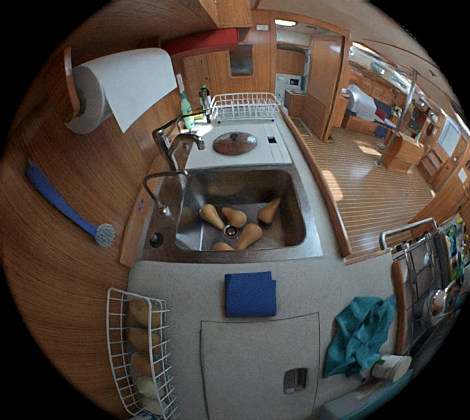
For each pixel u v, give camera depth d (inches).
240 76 52.76
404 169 66.62
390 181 64.17
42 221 3.61
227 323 10.61
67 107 2.15
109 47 2.69
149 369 5.94
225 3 4.36
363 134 95.40
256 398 5.66
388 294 9.43
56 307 2.83
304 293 11.57
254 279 12.52
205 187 22.71
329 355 7.28
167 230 15.82
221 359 8.59
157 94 7.20
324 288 11.55
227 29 7.75
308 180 18.76
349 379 4.80
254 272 13.09
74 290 5.38
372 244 45.83
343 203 57.62
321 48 44.47
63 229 5.67
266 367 7.91
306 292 11.60
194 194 22.02
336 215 14.29
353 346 6.80
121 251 12.08
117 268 11.41
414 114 70.01
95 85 2.57
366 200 57.66
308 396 4.86
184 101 23.86
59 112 2.03
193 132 26.87
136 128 14.72
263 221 22.64
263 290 11.87
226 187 22.86
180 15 2.76
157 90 7.07
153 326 9.00
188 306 11.48
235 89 59.04
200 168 20.65
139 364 6.03
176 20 3.34
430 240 12.35
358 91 70.04
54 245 4.54
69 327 3.07
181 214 17.30
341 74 43.97
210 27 6.68
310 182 18.56
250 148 21.52
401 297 7.96
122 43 3.31
